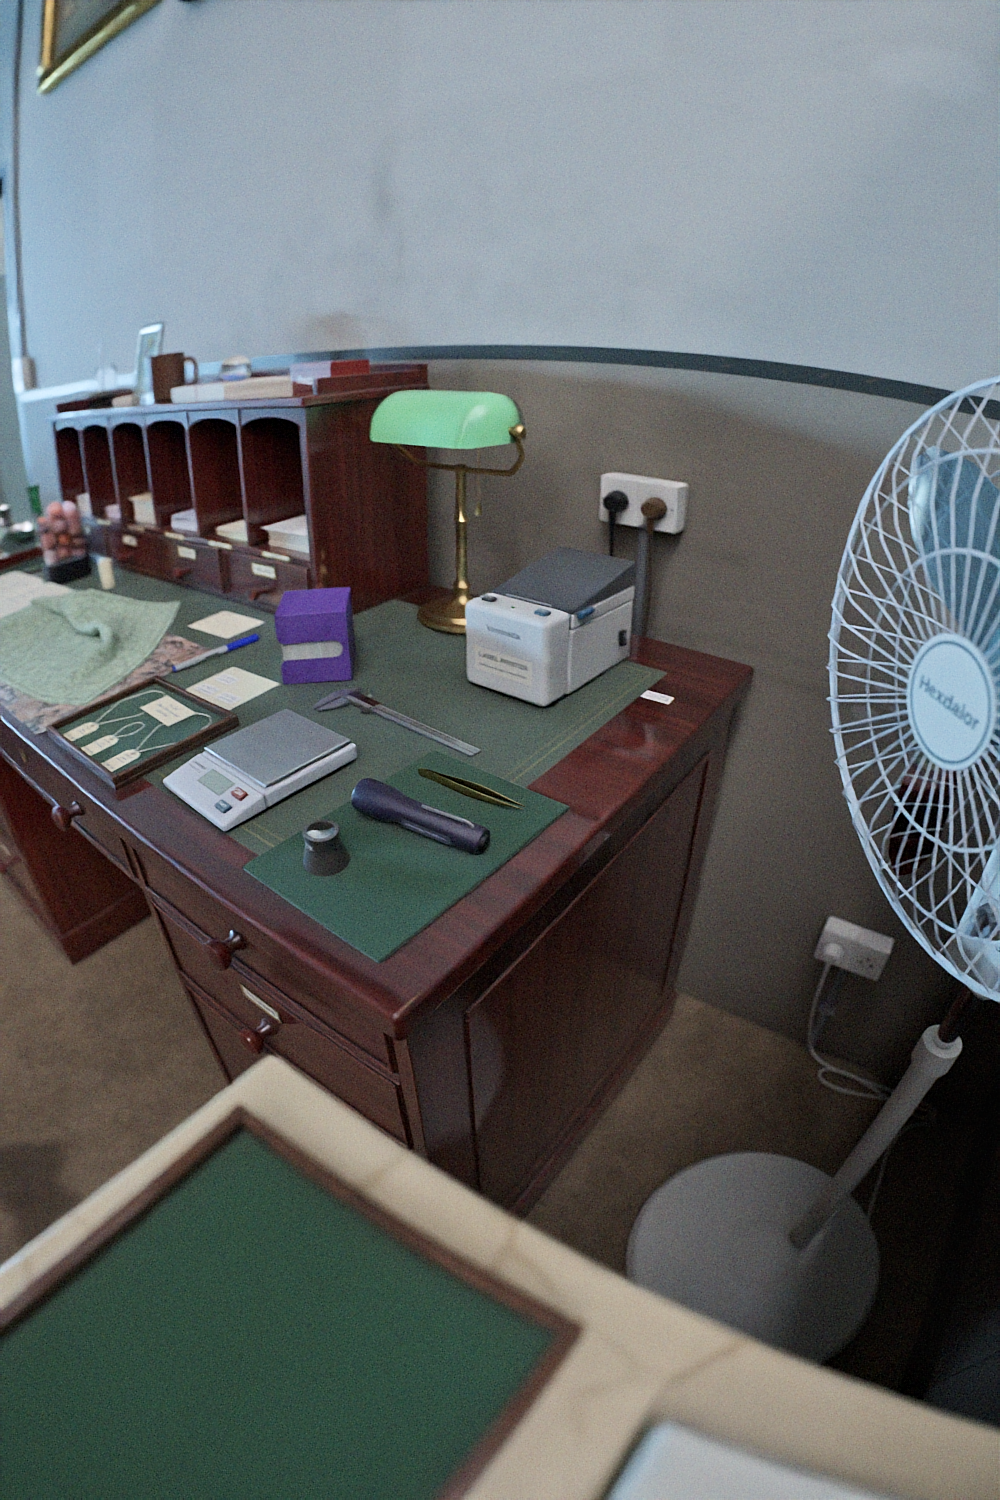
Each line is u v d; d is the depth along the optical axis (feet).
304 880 1.932
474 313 3.472
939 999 3.557
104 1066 3.868
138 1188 0.729
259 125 3.589
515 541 3.960
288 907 1.854
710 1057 4.203
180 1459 0.435
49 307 5.860
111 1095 3.691
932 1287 2.708
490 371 3.578
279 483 3.657
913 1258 2.877
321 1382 0.538
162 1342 0.546
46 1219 2.887
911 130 1.989
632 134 2.594
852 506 2.878
